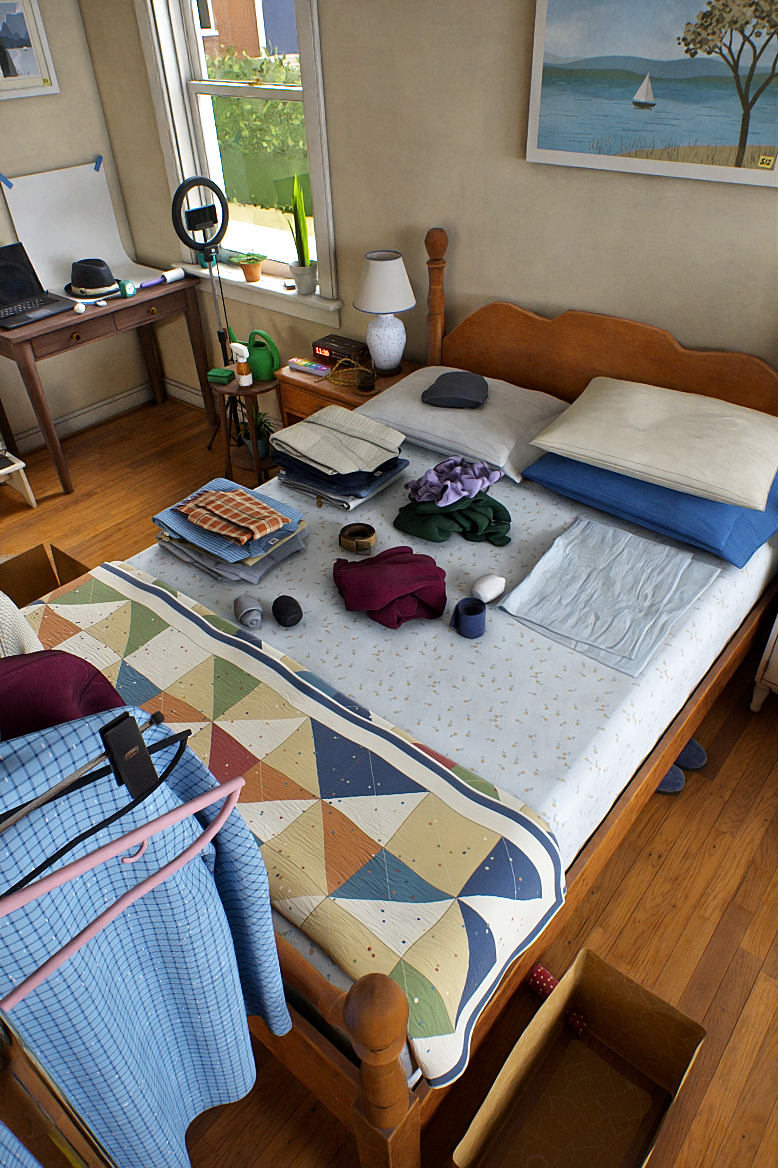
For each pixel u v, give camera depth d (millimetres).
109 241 3771
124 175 3666
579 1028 1651
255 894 811
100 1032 729
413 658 1751
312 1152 1524
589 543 2078
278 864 1310
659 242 2255
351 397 2814
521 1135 1535
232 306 3631
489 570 2005
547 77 2206
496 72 2317
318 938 1220
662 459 1989
